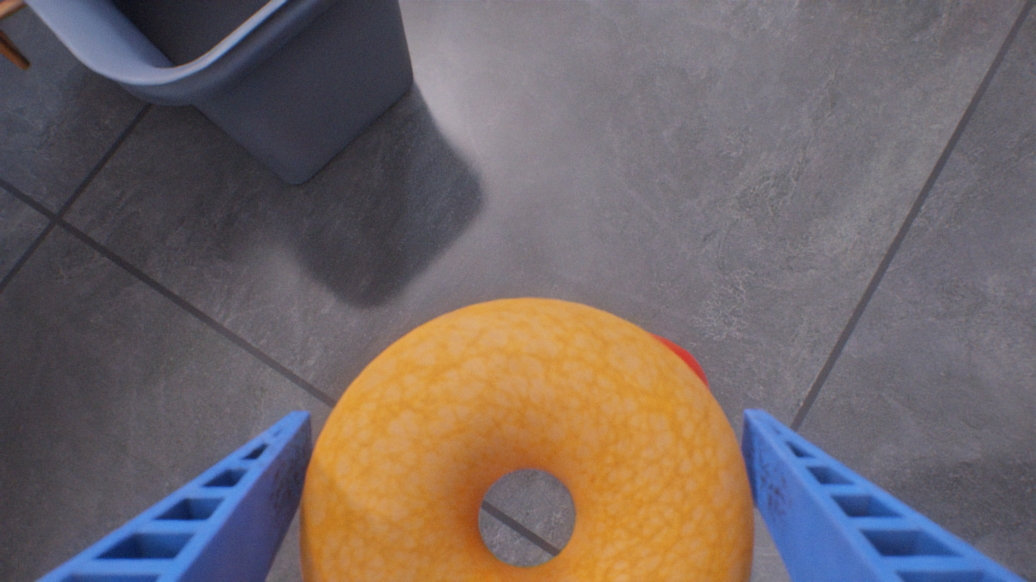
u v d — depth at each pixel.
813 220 0.369
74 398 0.365
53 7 0.257
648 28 0.400
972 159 0.373
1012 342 0.349
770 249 0.366
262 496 0.138
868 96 0.384
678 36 0.398
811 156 0.377
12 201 0.393
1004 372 0.346
